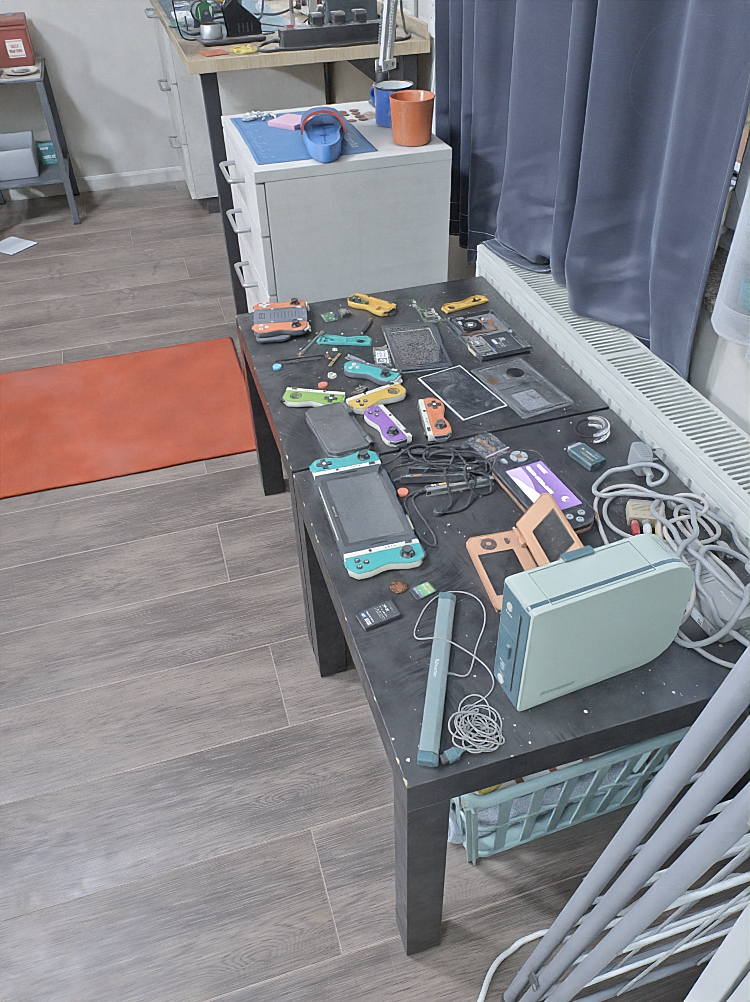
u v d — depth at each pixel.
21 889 1.179
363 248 1.696
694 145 1.123
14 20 2.926
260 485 1.902
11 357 2.409
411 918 1.016
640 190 1.302
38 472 1.952
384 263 1.733
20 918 1.147
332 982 1.073
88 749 1.358
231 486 1.902
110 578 1.674
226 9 2.058
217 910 1.149
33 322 2.583
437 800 0.839
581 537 1.082
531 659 0.811
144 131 3.474
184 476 1.937
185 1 2.655
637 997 1.050
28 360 2.392
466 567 1.043
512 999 1.000
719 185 1.106
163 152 3.550
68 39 3.186
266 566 1.690
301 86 3.088
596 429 1.276
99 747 1.361
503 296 1.661
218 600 1.617
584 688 0.892
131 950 1.110
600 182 1.302
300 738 1.365
